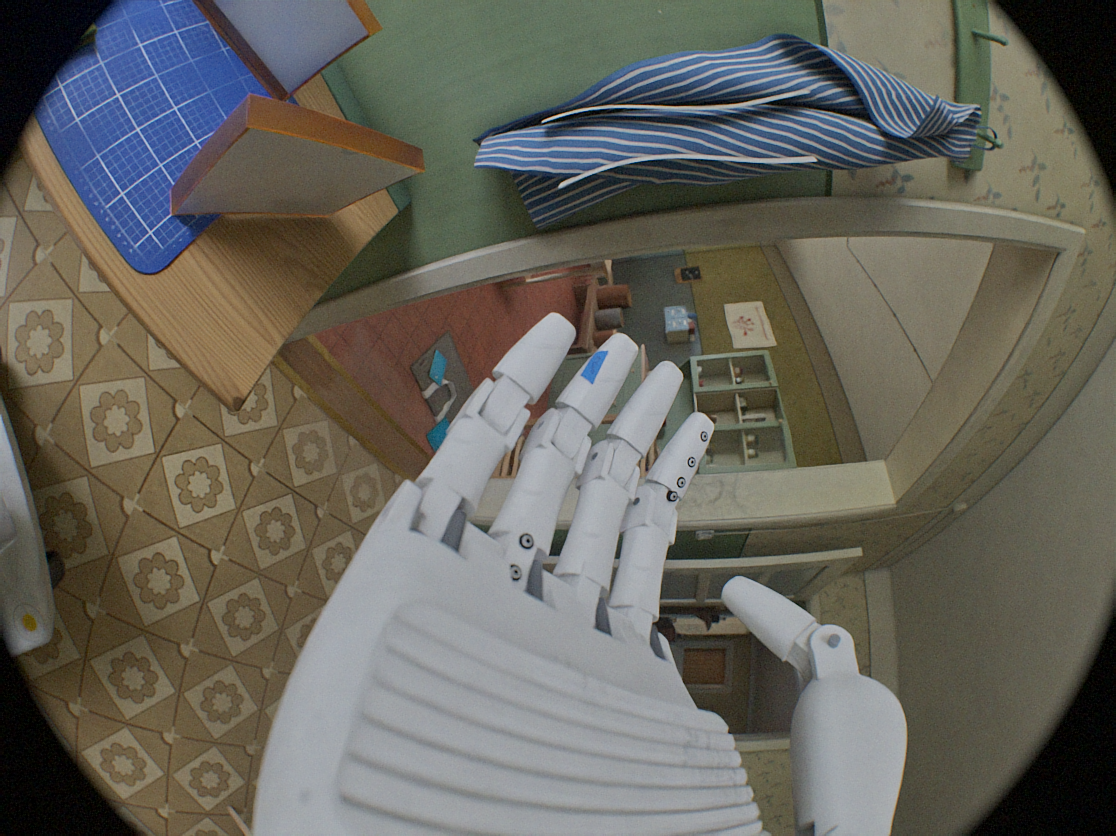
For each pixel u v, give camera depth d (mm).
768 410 3020
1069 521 442
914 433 1011
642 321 4256
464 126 448
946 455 821
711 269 4477
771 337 3507
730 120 330
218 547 767
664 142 363
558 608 64
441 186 531
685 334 3768
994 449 761
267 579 899
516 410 94
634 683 55
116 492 504
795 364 3220
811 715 50
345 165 272
